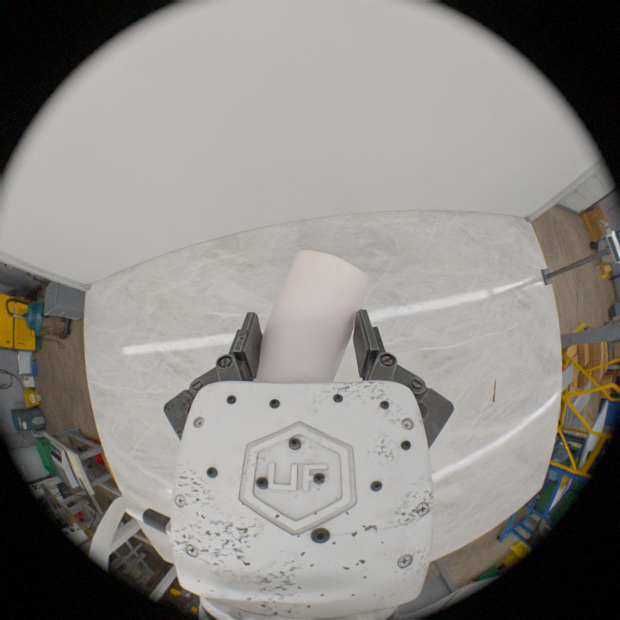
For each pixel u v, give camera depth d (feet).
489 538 2.222
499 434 1.208
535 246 1.507
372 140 0.870
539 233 4.116
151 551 2.596
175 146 0.687
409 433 0.214
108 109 0.315
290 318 0.474
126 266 1.603
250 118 0.667
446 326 1.425
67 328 3.998
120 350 1.498
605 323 3.092
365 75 0.483
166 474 1.279
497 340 1.374
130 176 0.729
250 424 0.234
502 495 1.017
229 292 1.539
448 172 1.084
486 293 1.450
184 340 1.491
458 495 1.121
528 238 1.527
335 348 0.482
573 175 0.566
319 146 0.904
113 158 0.565
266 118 0.685
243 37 0.272
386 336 1.437
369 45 0.331
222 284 1.552
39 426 3.079
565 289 3.720
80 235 0.916
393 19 0.185
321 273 0.472
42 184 0.358
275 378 0.457
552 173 0.712
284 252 1.573
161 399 1.413
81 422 3.647
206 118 0.601
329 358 0.476
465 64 0.285
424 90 0.509
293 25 0.251
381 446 0.204
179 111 0.513
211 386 0.282
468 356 1.372
